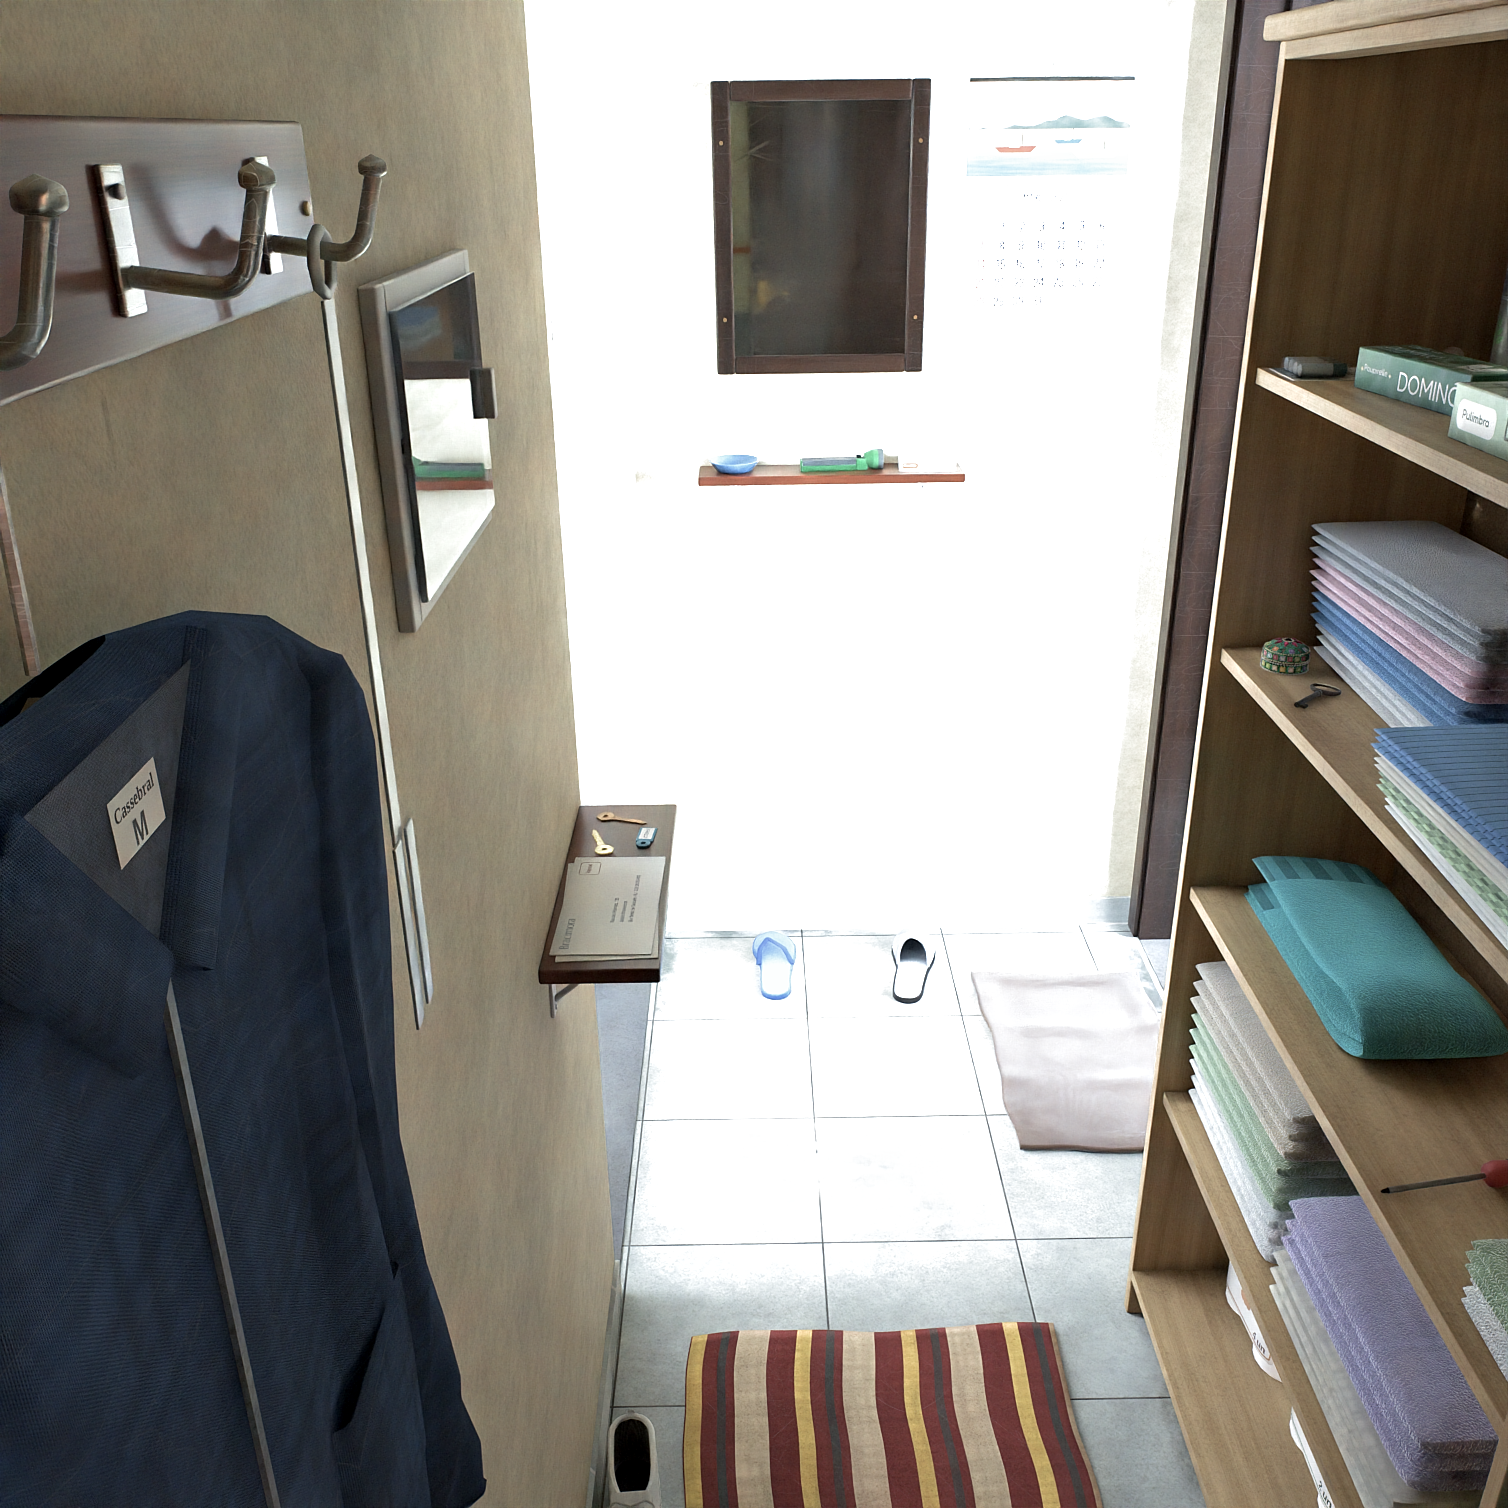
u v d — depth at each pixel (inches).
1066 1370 81.28
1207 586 110.99
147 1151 16.12
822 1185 95.91
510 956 51.83
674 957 122.79
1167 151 100.83
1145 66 98.55
